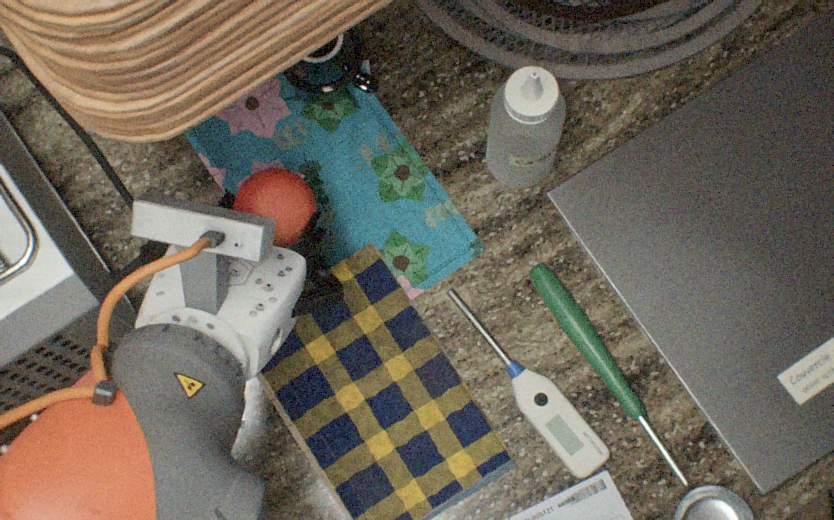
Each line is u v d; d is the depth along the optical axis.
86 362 1.113
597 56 1.298
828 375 1.222
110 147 1.300
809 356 1.226
